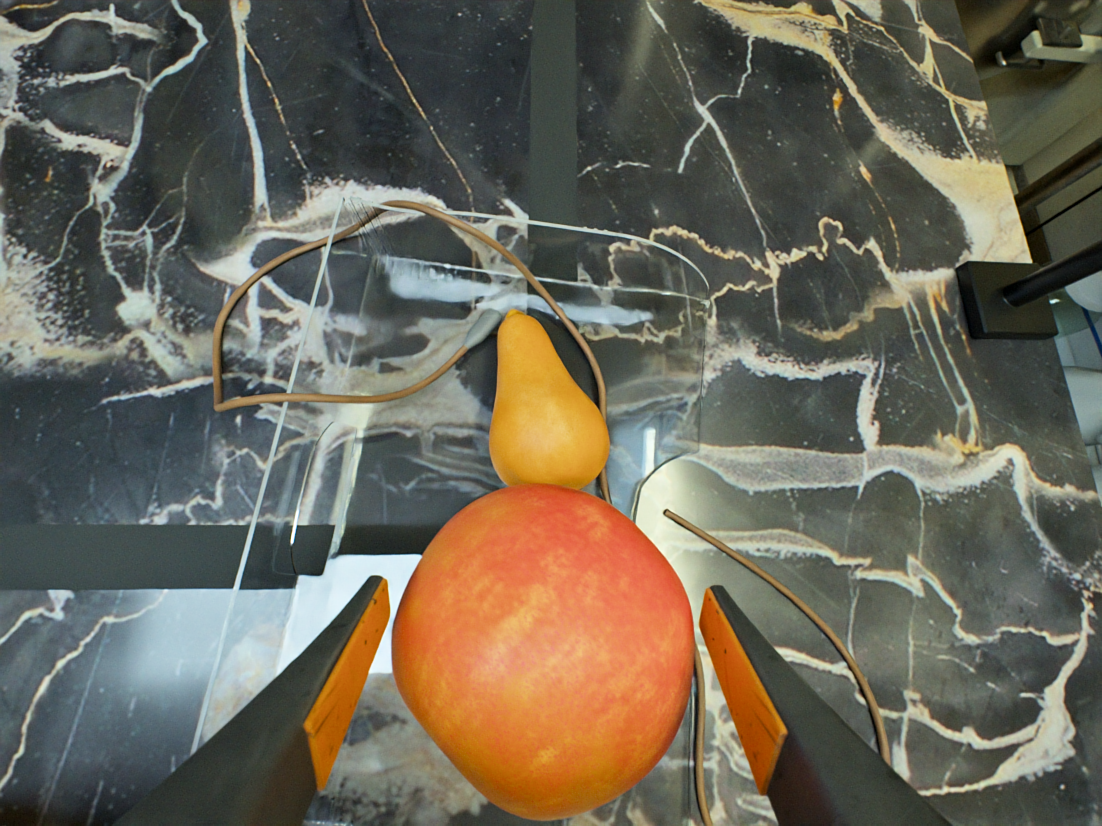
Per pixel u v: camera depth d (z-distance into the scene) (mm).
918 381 324
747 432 306
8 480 267
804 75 388
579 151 352
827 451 307
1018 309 331
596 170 349
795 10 406
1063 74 1065
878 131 378
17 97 329
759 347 322
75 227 308
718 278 333
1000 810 261
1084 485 314
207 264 308
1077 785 267
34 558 258
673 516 284
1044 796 264
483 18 378
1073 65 1045
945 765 265
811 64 391
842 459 306
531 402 228
